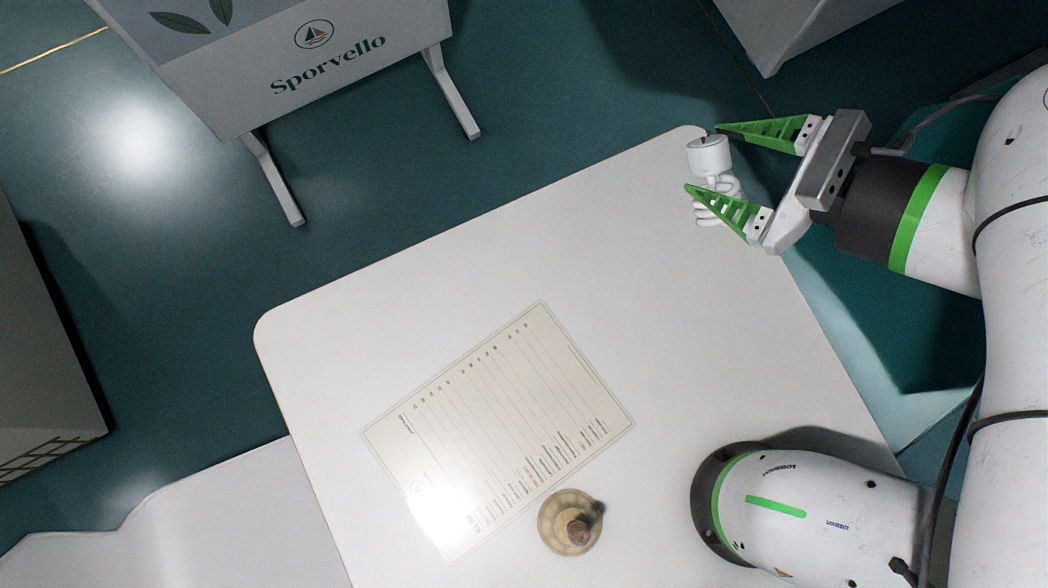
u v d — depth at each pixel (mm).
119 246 1717
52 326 1548
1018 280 440
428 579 886
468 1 1877
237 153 1774
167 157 1766
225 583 1152
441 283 963
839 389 948
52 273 1700
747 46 1751
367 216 1749
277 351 939
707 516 867
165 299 1694
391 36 1550
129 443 1625
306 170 1769
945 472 551
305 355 939
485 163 1786
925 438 1675
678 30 1876
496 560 893
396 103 1813
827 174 614
